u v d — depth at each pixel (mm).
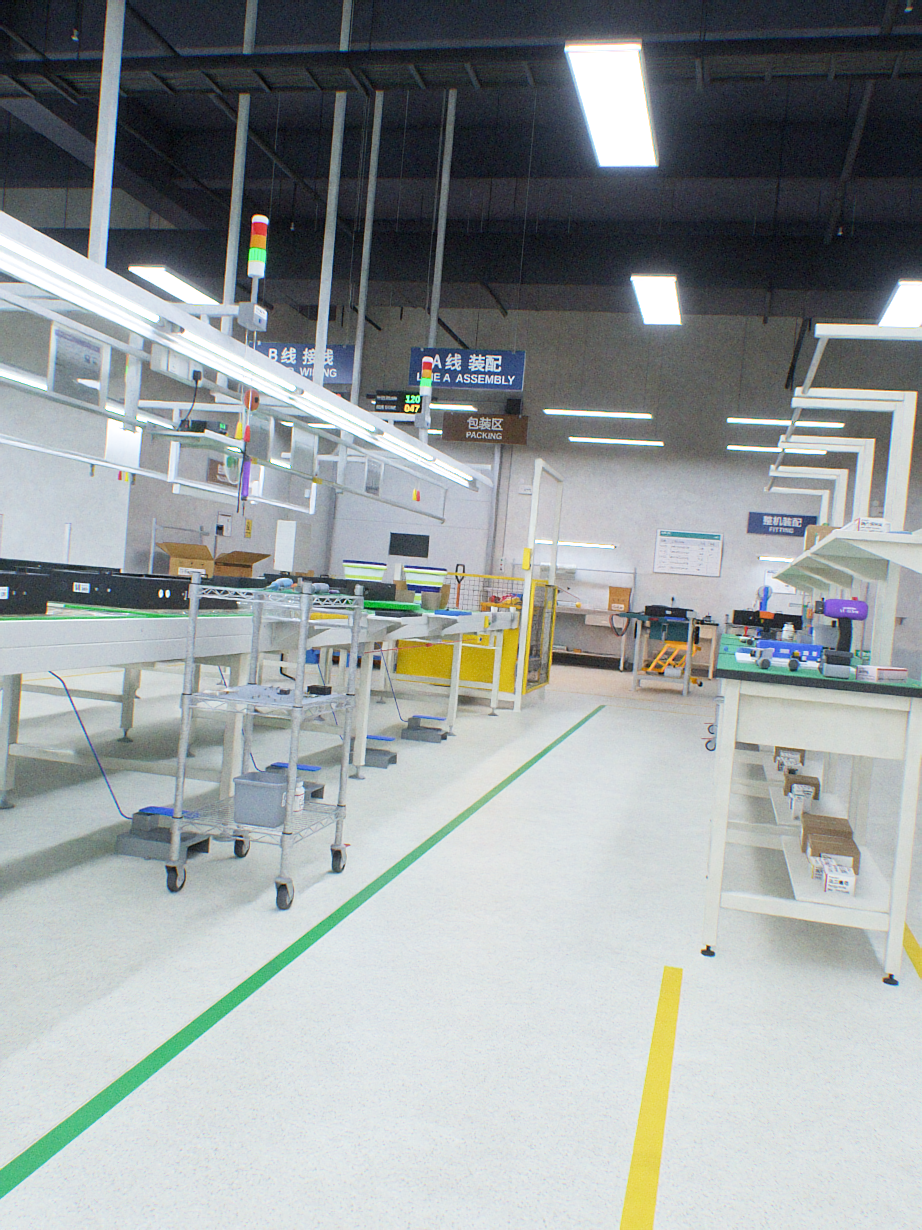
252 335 15102
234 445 4692
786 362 15157
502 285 9817
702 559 15432
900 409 4024
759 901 3084
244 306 4272
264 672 10518
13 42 9030
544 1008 2623
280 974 2697
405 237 9972
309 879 3554
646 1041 2478
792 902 3074
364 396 16448
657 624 12061
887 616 3846
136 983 2562
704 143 10388
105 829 3975
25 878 3303
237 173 7001
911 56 5353
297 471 6066
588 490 15800
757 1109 2187
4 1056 2138
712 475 15398
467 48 5740
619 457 15694
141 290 3705
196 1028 2341
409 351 16399
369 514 16484
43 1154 1803
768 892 3887
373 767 5759
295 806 3436
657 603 15586
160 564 13223
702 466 15428
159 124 11367
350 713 3624
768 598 15236
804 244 9176
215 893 3315
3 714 4151
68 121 9890
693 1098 2212
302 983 2650
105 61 4441
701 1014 2671
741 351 15294
